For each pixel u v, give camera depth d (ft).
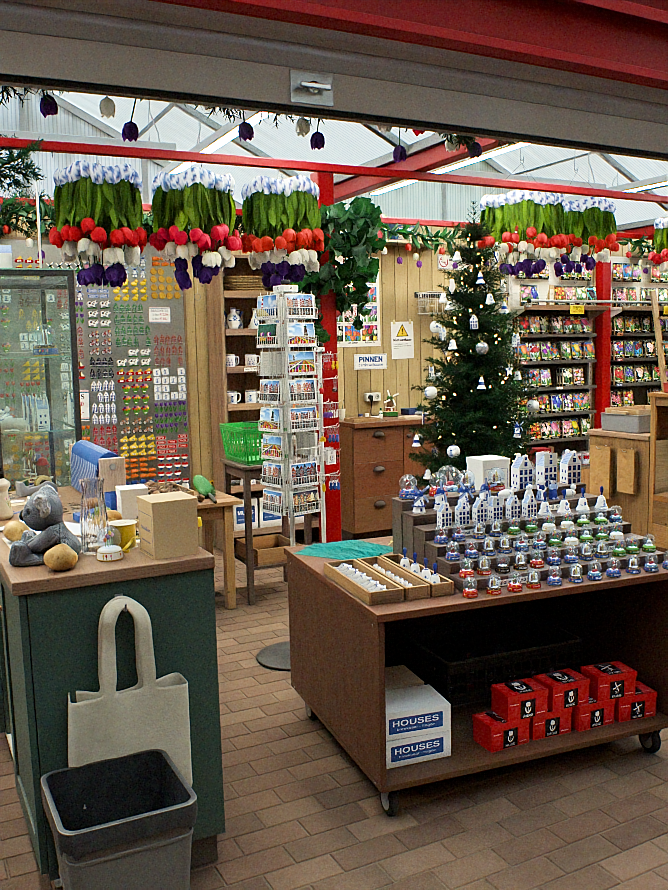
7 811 8.718
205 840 7.761
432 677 10.308
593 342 25.606
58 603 6.888
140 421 19.360
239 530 19.715
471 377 12.568
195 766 7.578
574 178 22.657
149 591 7.236
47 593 6.840
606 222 18.816
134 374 19.213
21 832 8.322
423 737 8.681
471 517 9.915
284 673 12.420
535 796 8.821
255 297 19.341
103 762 6.948
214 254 12.249
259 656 13.015
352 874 7.571
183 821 6.247
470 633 11.799
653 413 15.886
